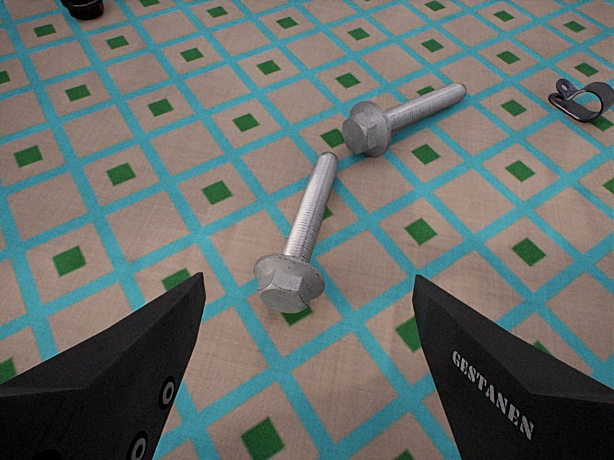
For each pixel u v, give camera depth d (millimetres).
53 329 155
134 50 248
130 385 84
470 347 89
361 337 158
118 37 255
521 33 275
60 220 181
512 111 232
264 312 162
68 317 157
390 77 244
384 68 248
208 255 174
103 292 163
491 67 253
